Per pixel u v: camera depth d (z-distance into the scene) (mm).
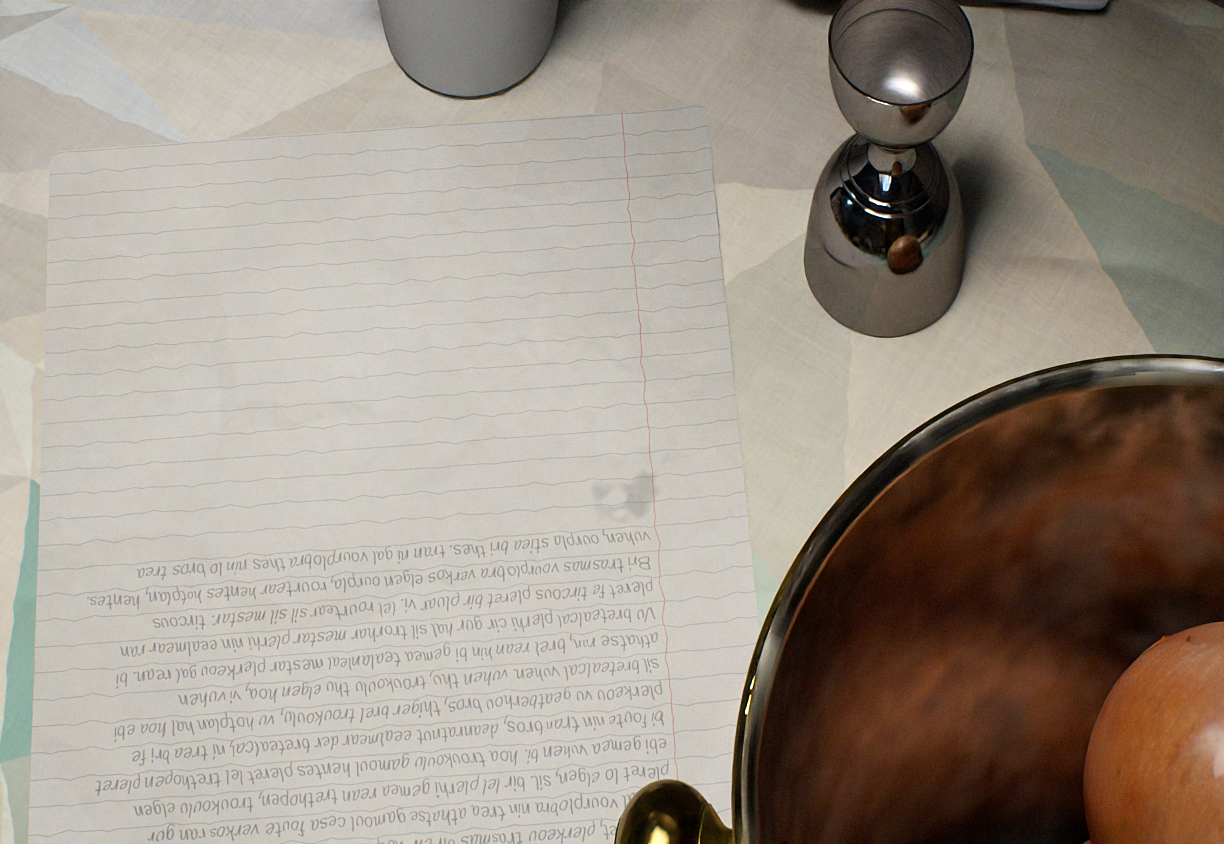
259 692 970
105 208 1066
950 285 1037
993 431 747
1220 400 751
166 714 967
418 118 1086
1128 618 795
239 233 1060
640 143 1079
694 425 1020
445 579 991
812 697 739
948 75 1006
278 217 1064
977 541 766
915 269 1022
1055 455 759
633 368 1032
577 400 1026
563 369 1032
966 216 1064
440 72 1080
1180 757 737
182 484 1009
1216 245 1058
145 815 949
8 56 1101
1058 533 774
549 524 1001
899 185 1015
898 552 750
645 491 1008
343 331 1040
